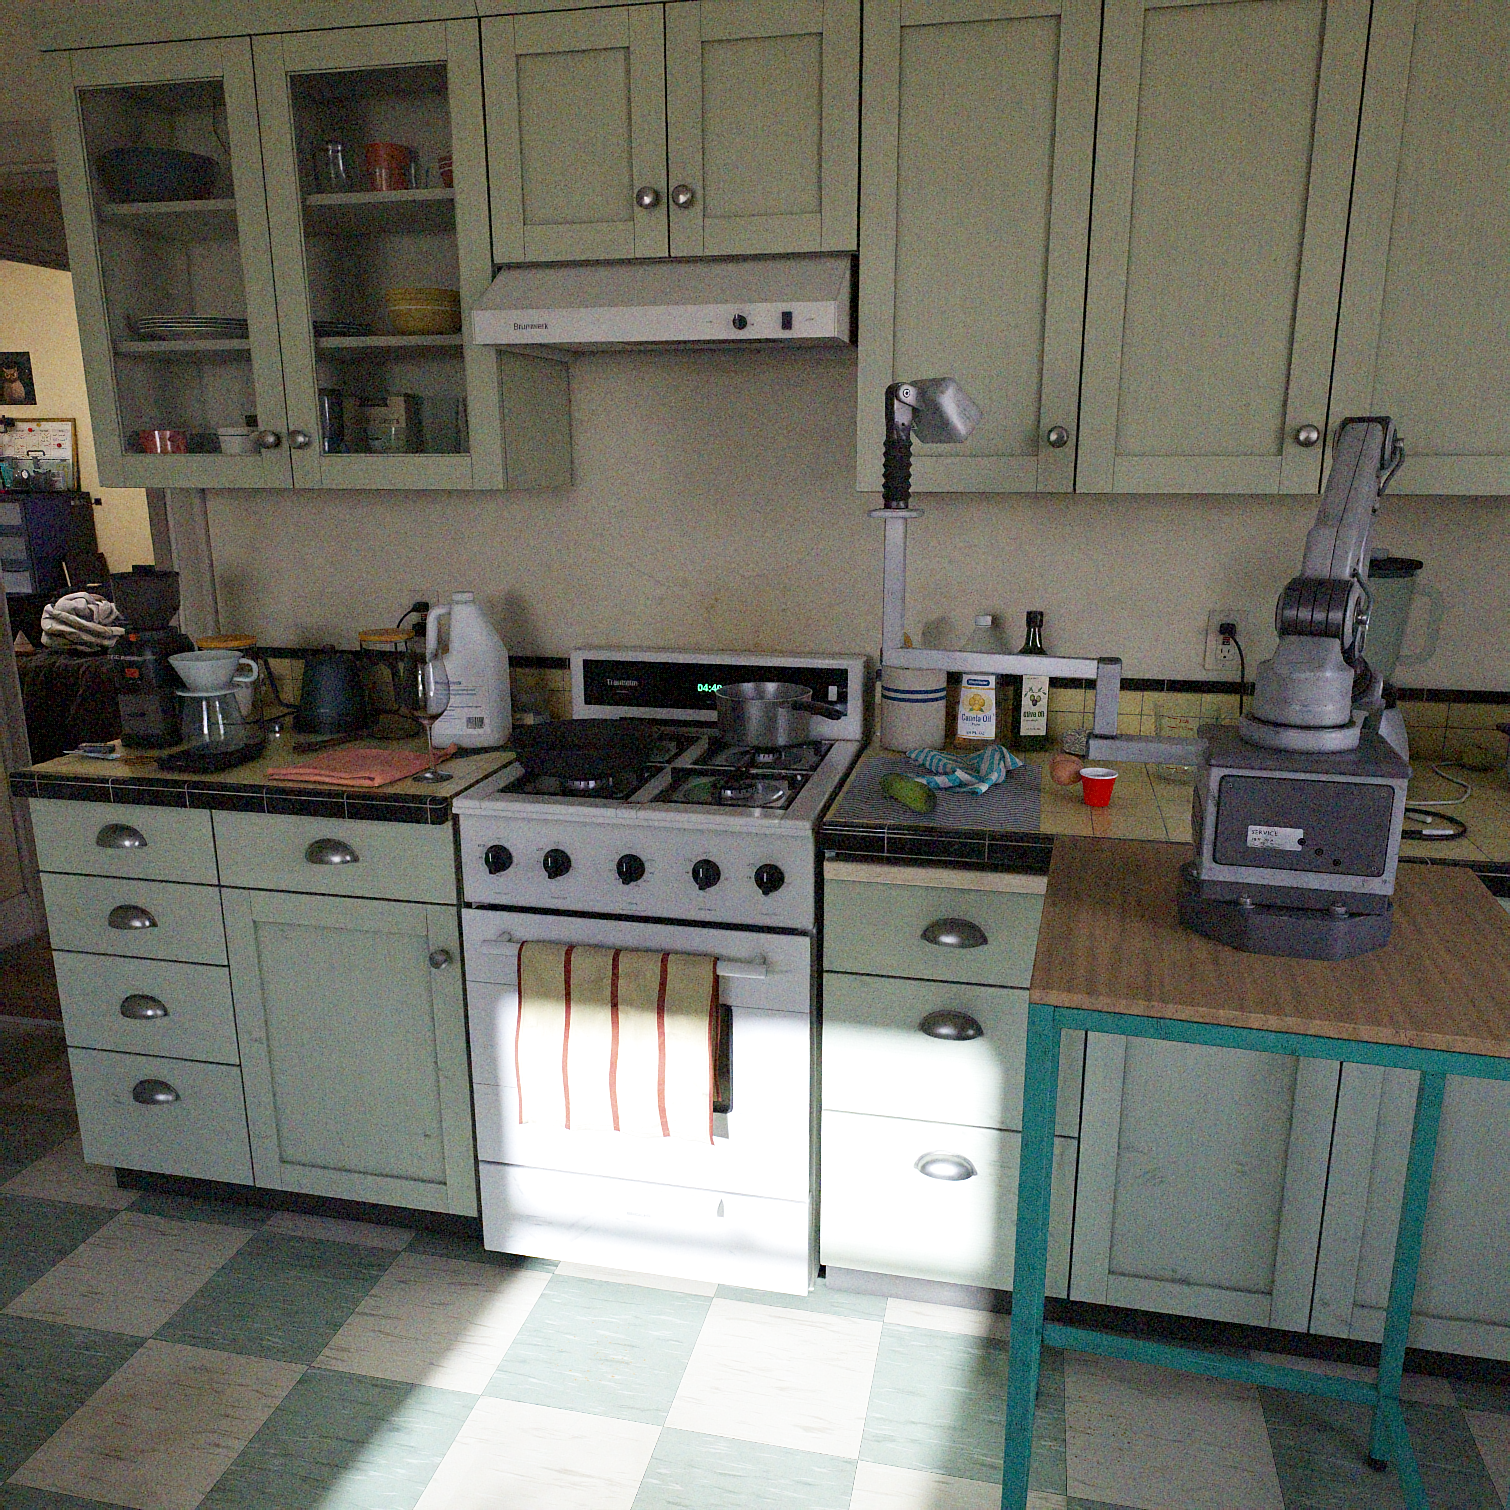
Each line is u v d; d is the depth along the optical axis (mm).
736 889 1968
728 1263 2124
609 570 2536
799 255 2002
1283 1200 1900
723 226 1998
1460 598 2205
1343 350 1849
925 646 2433
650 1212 2093
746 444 2413
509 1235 2211
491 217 2076
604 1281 2224
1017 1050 1935
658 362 2412
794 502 2420
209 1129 2327
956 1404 1937
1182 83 1817
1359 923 1310
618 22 1958
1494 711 2226
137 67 2145
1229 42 1792
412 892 2104
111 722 5152
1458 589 2202
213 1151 2337
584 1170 2142
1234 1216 1932
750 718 2223
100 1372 2008
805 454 2393
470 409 2165
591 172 2030
